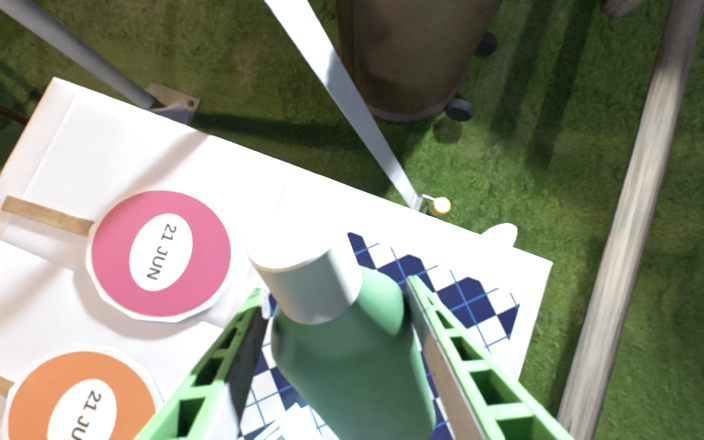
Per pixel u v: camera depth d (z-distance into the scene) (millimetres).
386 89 977
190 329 347
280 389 337
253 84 1181
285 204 366
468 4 652
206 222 359
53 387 335
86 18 1218
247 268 356
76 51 779
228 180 370
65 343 345
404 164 1138
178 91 1172
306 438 304
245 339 105
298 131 1156
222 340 104
